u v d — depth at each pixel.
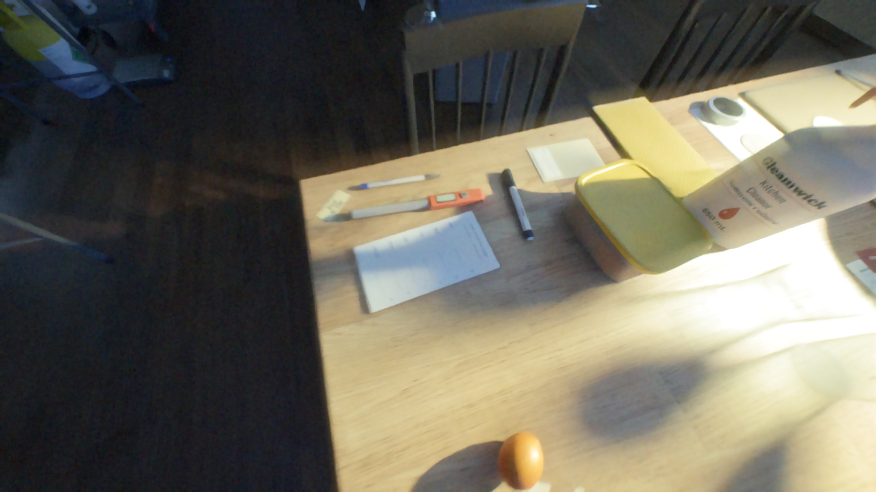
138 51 1.882
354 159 1.492
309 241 0.444
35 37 1.396
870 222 0.478
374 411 0.343
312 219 0.462
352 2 2.212
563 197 0.491
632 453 0.328
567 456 0.326
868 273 0.435
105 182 1.398
